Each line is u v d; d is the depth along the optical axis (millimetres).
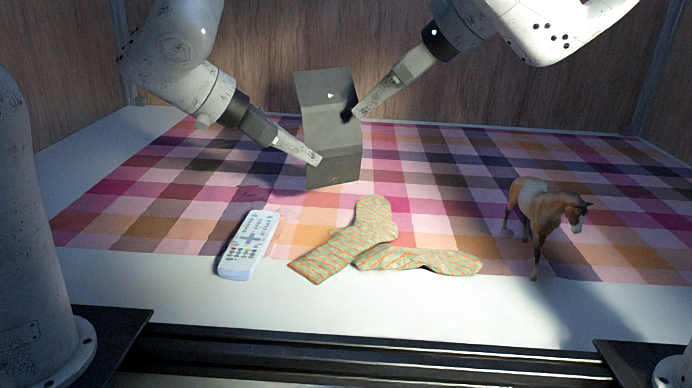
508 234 813
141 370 498
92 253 705
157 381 493
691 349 432
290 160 1101
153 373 499
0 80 325
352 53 1392
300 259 704
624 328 611
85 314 516
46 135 1094
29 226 376
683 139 1250
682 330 613
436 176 1057
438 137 1326
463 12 528
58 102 1130
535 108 1442
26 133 357
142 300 611
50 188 900
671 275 731
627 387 460
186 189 926
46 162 1015
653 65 1352
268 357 483
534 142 1330
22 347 396
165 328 510
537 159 1198
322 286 660
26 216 372
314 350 492
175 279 657
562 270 727
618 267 745
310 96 706
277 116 1437
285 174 1022
